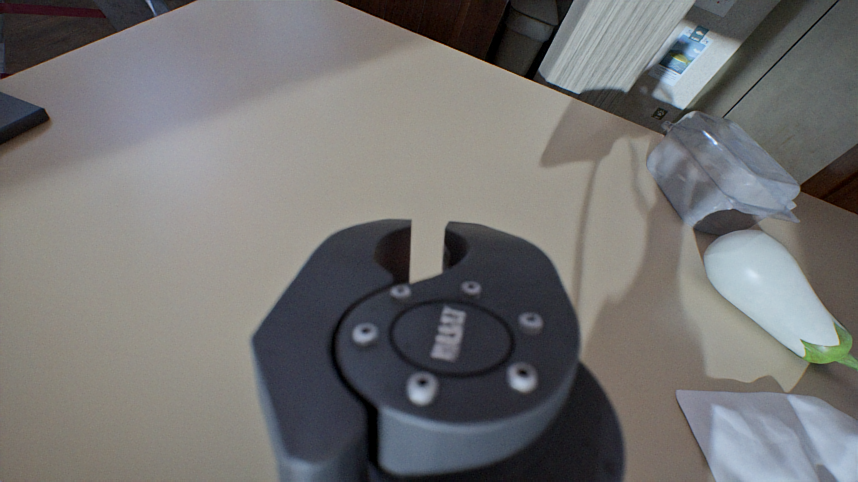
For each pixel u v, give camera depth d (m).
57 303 0.236
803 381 0.383
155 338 0.240
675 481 0.277
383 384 0.057
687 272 0.445
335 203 0.356
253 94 0.426
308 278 0.087
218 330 0.254
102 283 0.252
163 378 0.227
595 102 0.771
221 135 0.370
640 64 0.704
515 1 1.673
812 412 0.350
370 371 0.059
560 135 0.575
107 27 1.711
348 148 0.413
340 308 0.076
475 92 0.586
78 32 1.632
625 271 0.414
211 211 0.312
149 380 0.224
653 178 0.572
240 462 0.212
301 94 0.452
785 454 0.305
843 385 0.396
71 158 0.306
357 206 0.362
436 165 0.438
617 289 0.391
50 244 0.258
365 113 0.465
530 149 0.523
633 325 0.365
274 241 0.310
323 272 0.090
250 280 0.283
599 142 0.598
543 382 0.059
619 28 0.670
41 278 0.243
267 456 0.217
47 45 1.526
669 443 0.296
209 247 0.290
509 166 0.481
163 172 0.323
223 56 0.456
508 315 0.076
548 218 0.435
